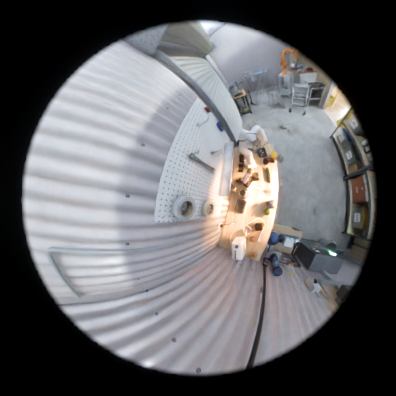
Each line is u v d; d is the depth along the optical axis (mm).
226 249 864
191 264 539
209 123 440
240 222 800
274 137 996
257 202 698
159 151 281
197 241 575
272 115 846
